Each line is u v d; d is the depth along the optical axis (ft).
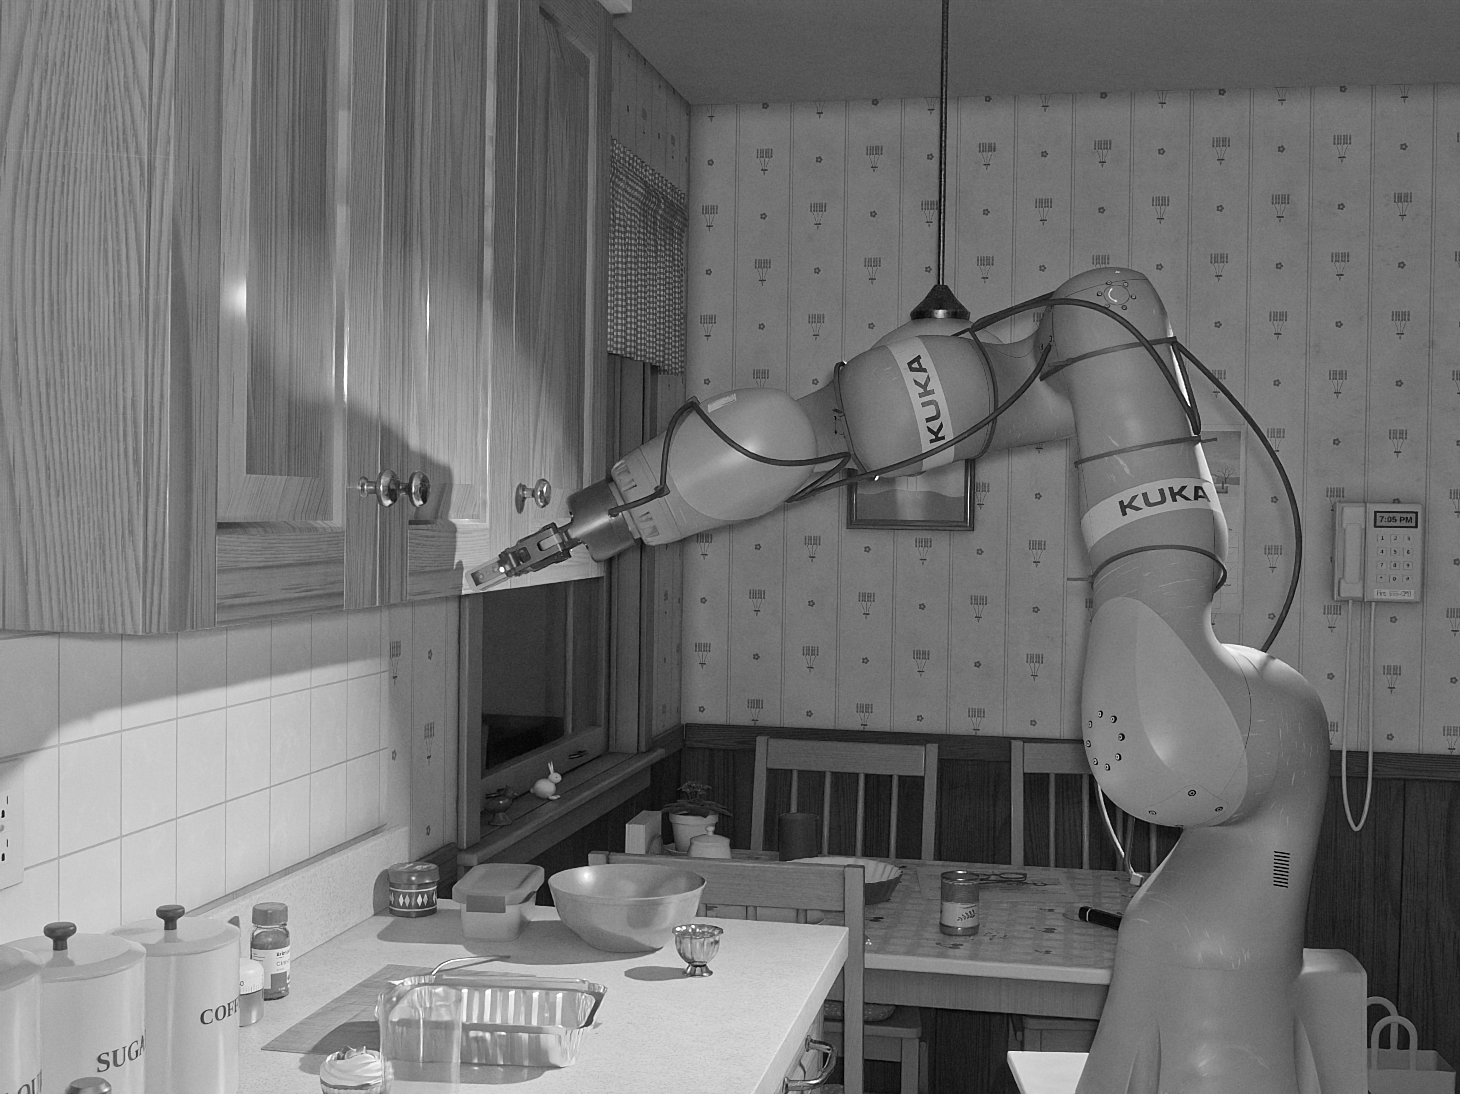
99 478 3.962
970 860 13.101
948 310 9.897
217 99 4.105
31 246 3.989
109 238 3.945
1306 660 12.550
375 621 7.609
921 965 8.921
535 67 6.451
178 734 5.955
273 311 4.427
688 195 13.440
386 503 4.949
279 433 4.476
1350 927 12.519
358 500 4.966
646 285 11.340
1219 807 4.991
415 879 7.370
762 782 12.467
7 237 4.002
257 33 4.302
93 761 5.439
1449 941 12.373
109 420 3.953
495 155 6.042
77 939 4.667
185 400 3.995
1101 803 5.678
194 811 6.073
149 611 3.946
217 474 4.160
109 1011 4.437
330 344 4.807
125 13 3.926
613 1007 6.114
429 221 5.465
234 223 4.237
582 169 7.091
